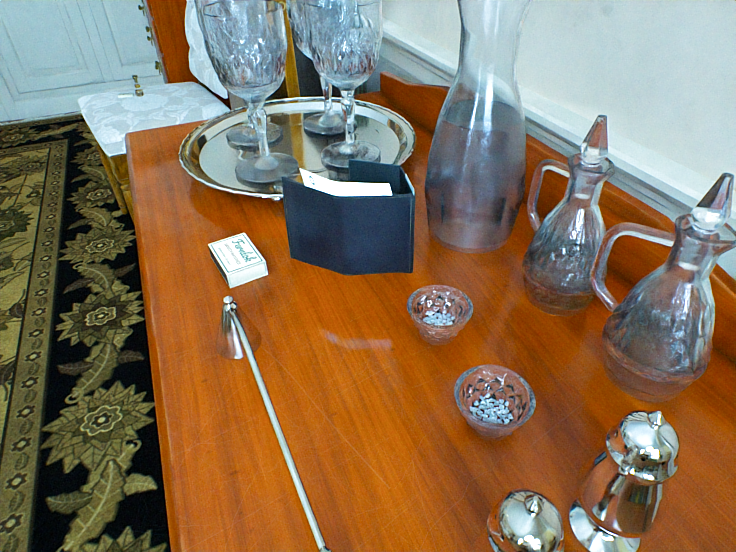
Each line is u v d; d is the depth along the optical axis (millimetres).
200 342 419
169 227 556
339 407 366
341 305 452
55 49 2847
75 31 2837
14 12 2693
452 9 702
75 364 1458
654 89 451
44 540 1077
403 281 477
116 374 1425
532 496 205
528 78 596
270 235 541
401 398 371
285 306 452
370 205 439
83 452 1236
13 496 1154
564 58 538
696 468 325
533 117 560
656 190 442
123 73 3038
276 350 411
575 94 536
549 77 565
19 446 1254
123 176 1587
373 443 343
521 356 401
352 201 436
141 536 1078
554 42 545
